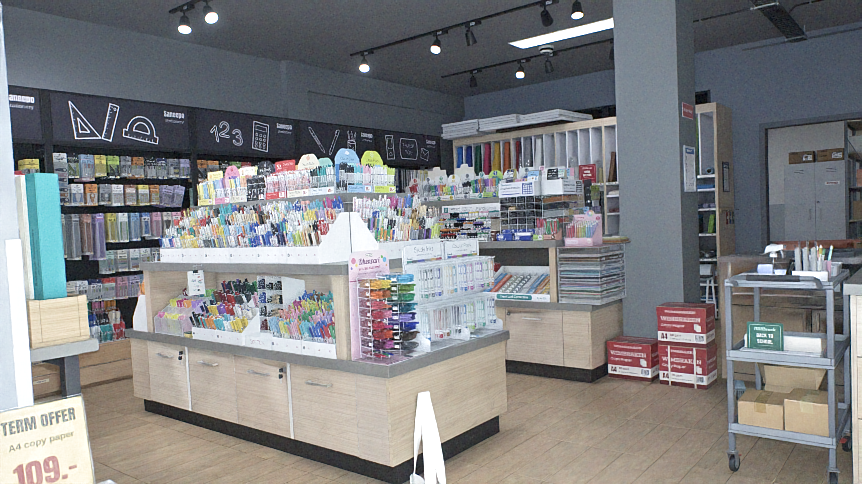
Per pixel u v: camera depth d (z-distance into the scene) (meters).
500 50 6.916
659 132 4.535
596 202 7.701
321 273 3.023
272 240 3.304
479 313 3.635
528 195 4.746
